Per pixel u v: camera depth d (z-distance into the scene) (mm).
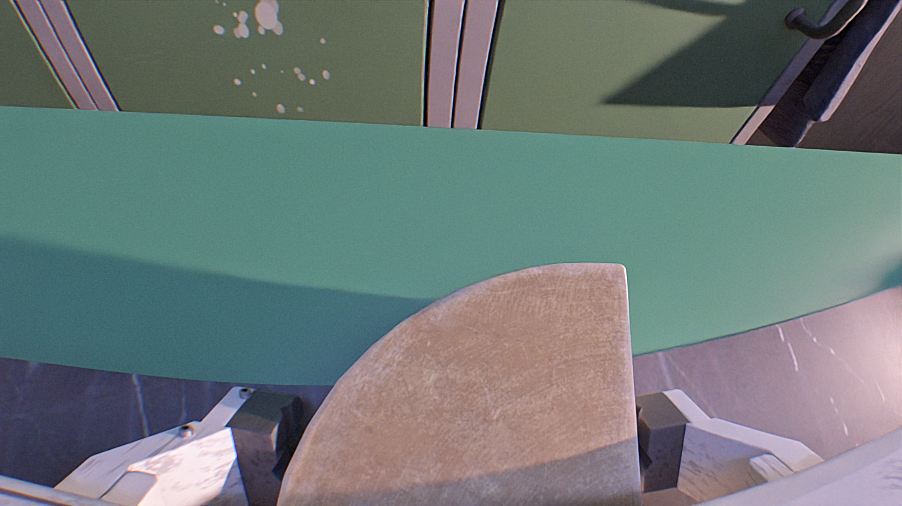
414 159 133
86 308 54
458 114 309
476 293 86
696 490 76
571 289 95
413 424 63
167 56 178
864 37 337
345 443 56
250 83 221
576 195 151
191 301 73
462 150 143
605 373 84
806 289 163
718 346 129
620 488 68
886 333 160
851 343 149
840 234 195
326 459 52
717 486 74
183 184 88
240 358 73
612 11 280
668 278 143
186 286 74
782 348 137
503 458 65
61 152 67
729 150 202
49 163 63
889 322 164
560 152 161
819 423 122
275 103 241
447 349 75
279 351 79
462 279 115
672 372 118
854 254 189
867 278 182
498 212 134
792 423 119
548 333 86
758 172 200
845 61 353
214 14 177
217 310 76
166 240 77
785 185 202
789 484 50
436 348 75
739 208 179
